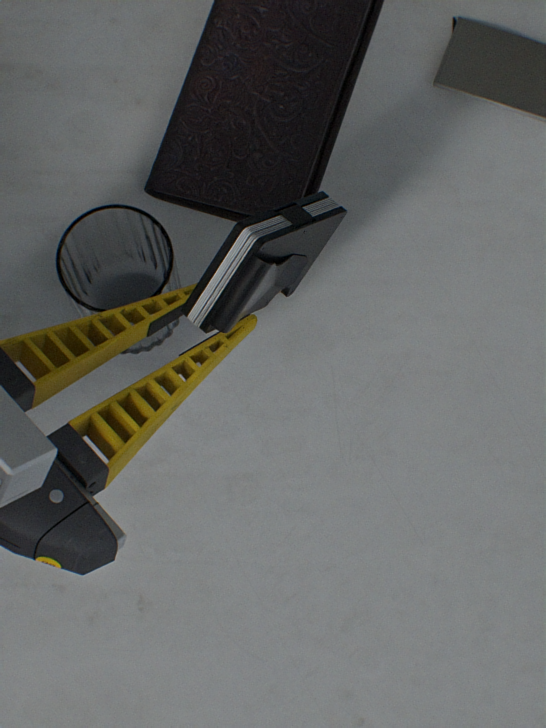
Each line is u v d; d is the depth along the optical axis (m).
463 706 1.103
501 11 1.219
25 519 0.785
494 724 1.100
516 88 1.197
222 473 1.145
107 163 1.201
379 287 1.172
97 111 1.210
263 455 1.147
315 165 1.191
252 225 0.840
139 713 1.109
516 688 1.105
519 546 1.127
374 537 1.131
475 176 1.189
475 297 1.168
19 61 1.222
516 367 1.156
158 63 1.218
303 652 1.115
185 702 1.109
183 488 1.143
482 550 1.127
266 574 1.128
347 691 1.108
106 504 1.142
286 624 1.119
